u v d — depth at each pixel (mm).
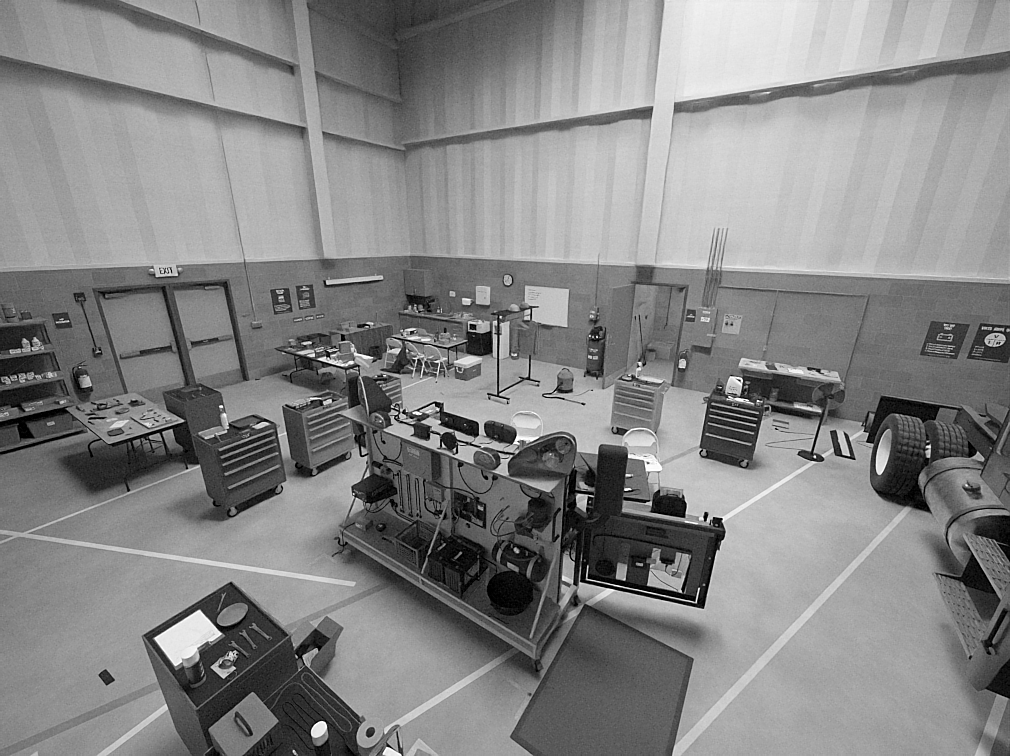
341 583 3770
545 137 9116
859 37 6134
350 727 2040
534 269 10006
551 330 10190
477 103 9800
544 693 2875
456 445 3153
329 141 9577
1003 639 2392
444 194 11069
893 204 6394
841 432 6758
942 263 6292
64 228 6366
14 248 5961
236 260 8314
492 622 3209
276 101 8510
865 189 6555
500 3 8794
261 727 1904
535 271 10005
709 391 8517
